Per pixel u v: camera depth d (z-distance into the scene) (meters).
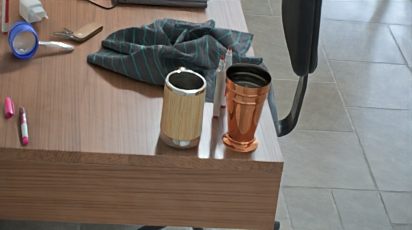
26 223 3.224
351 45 4.433
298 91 3.040
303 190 3.541
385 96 4.120
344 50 4.389
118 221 2.128
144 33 2.401
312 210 3.456
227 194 2.127
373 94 4.122
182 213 2.135
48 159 2.052
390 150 3.809
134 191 2.102
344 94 4.095
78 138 2.086
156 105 2.221
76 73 2.287
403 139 3.880
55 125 2.114
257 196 2.136
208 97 2.268
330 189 3.567
